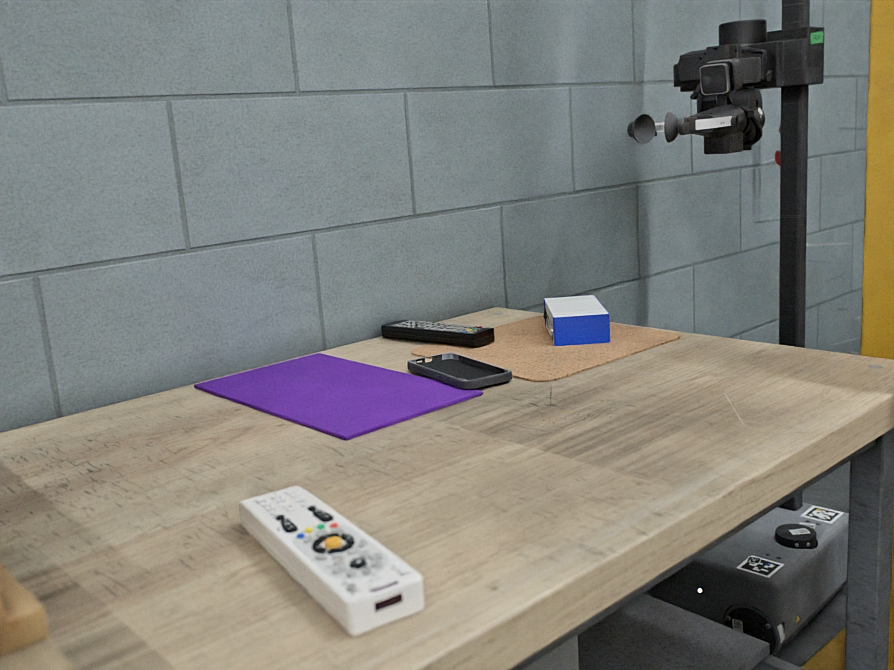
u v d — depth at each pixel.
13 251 1.065
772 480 0.812
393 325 1.410
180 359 1.223
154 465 0.922
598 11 1.714
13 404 1.084
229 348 1.270
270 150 1.278
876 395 0.976
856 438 0.923
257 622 0.604
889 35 1.225
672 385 1.066
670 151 1.920
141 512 0.804
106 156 1.125
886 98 1.244
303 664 0.551
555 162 1.682
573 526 0.713
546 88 1.642
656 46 1.846
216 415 1.080
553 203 1.691
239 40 1.227
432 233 1.499
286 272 1.319
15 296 1.072
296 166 1.310
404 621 0.592
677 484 0.779
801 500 1.775
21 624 0.461
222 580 0.666
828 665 1.513
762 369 1.105
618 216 1.827
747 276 2.191
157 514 0.797
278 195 1.295
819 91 2.326
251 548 0.716
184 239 1.207
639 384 1.080
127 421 1.082
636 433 0.913
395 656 0.553
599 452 0.868
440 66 1.469
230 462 0.915
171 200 1.188
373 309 1.434
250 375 1.238
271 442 0.967
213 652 0.572
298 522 0.696
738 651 1.270
